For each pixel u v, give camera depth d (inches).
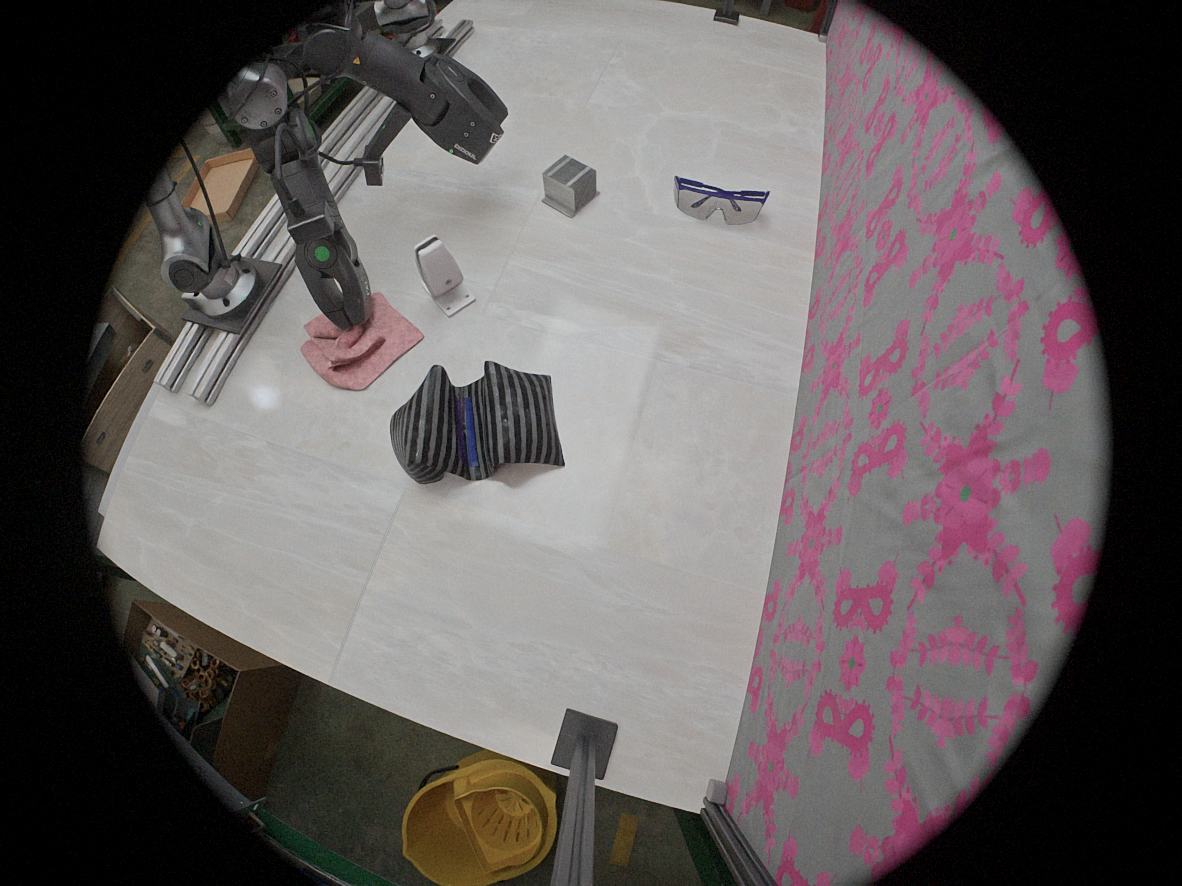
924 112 14.85
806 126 31.84
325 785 43.93
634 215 28.39
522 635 20.13
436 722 18.85
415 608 20.50
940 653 8.74
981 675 7.38
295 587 20.74
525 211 28.54
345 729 46.08
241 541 21.46
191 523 21.73
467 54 35.33
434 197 29.11
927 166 14.28
